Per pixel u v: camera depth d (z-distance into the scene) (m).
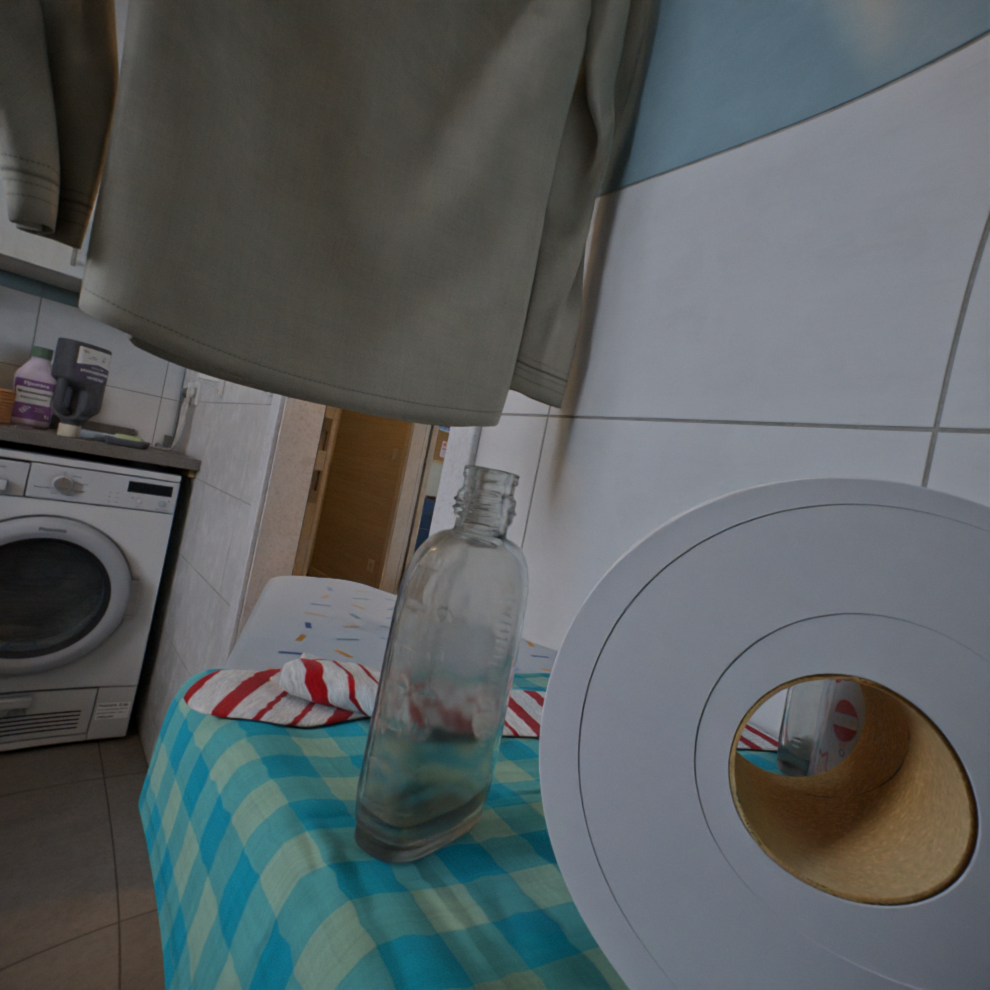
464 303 0.631
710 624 0.171
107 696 2.107
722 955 0.167
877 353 0.475
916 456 0.443
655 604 0.174
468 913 0.203
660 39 0.714
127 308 0.478
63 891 1.515
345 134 0.568
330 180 0.569
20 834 1.680
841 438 0.485
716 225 0.610
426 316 0.617
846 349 0.493
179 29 0.483
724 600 0.170
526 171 0.652
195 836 0.268
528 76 0.639
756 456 0.538
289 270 0.560
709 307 0.601
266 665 0.395
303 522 1.626
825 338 0.507
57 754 2.024
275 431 1.557
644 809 0.172
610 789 0.174
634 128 0.723
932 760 0.173
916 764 0.184
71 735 2.070
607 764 0.175
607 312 0.709
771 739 0.437
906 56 0.503
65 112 0.476
